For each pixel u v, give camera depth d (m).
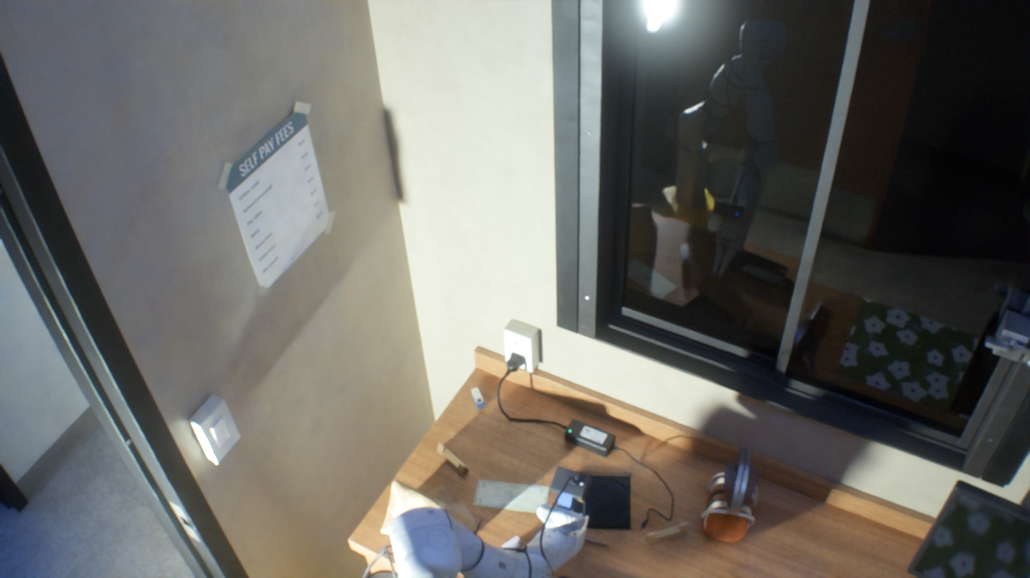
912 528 1.827
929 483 1.746
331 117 1.678
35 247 1.176
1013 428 1.530
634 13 1.487
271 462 1.854
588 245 1.779
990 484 1.662
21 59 1.035
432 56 1.673
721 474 1.851
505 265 1.960
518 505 1.946
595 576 1.819
